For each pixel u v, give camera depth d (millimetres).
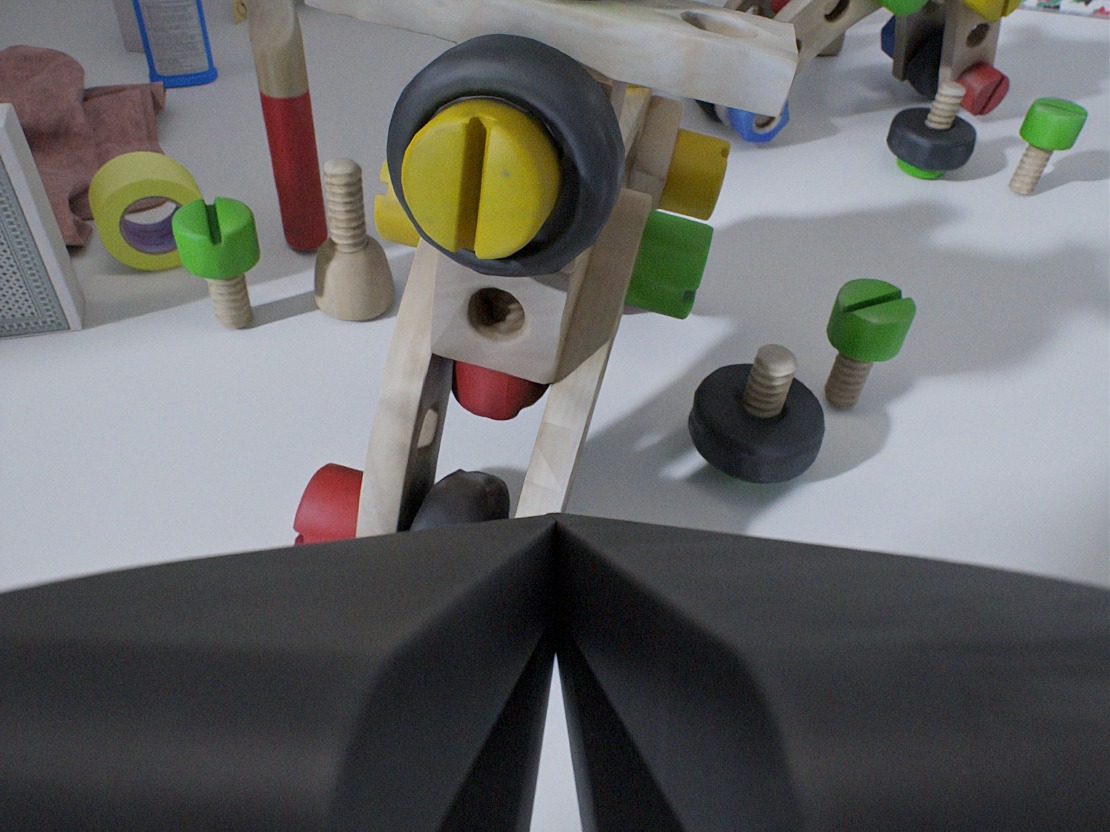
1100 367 399
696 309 404
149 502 296
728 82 178
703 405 313
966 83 562
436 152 164
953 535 317
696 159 300
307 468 313
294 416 331
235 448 317
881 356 330
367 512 245
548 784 239
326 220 430
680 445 338
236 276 347
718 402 314
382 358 360
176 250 386
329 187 339
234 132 486
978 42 554
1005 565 309
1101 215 506
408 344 237
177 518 292
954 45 545
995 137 571
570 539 75
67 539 282
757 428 306
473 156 166
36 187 319
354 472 264
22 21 568
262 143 480
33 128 421
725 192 486
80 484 299
